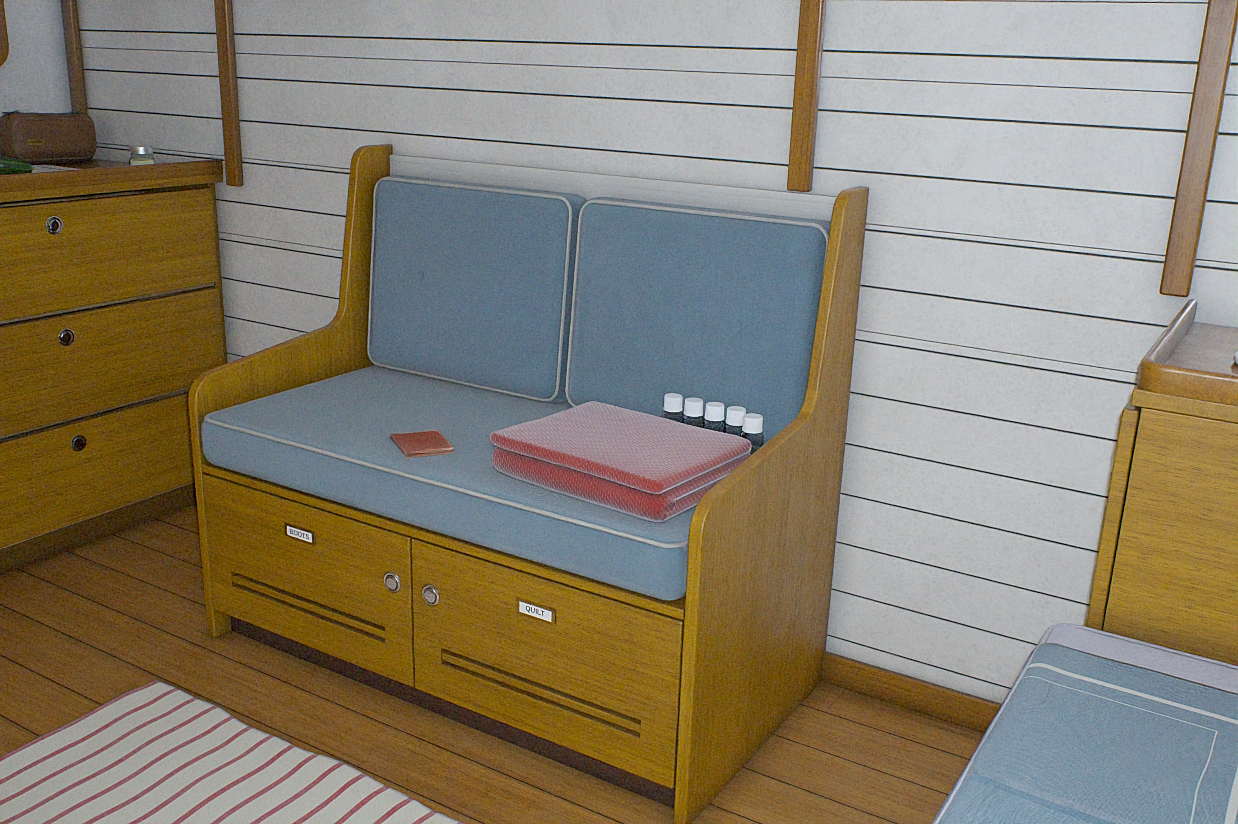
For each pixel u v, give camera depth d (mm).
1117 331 1750
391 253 2361
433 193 2285
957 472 1937
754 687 1867
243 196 2685
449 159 2342
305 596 2065
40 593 2399
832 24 1867
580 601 1729
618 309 2092
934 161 1834
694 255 2002
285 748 1884
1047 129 1734
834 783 1858
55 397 2455
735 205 2021
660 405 2079
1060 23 1690
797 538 1910
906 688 2070
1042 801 1058
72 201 2407
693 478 1727
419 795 1794
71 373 2477
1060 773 1102
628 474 1673
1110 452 1798
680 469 1696
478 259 2237
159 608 2354
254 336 2781
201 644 2219
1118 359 1759
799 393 1940
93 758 1846
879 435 1994
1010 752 1131
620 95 2102
